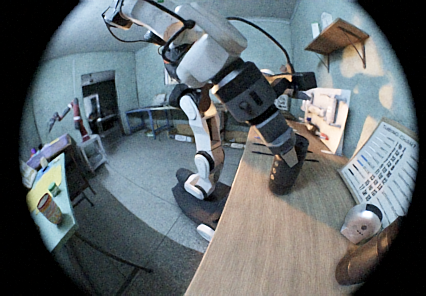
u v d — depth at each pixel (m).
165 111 2.759
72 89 0.983
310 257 0.115
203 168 0.672
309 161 0.415
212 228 0.712
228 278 0.115
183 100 0.564
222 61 0.130
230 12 1.196
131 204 0.982
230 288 0.097
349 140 0.415
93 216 0.672
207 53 0.127
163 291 0.313
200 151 0.671
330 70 0.532
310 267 0.096
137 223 0.799
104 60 1.501
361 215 0.088
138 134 2.950
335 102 0.399
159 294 0.281
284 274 0.103
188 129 2.671
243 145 2.088
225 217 0.239
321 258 0.102
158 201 1.083
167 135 2.783
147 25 0.098
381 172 0.113
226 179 1.426
